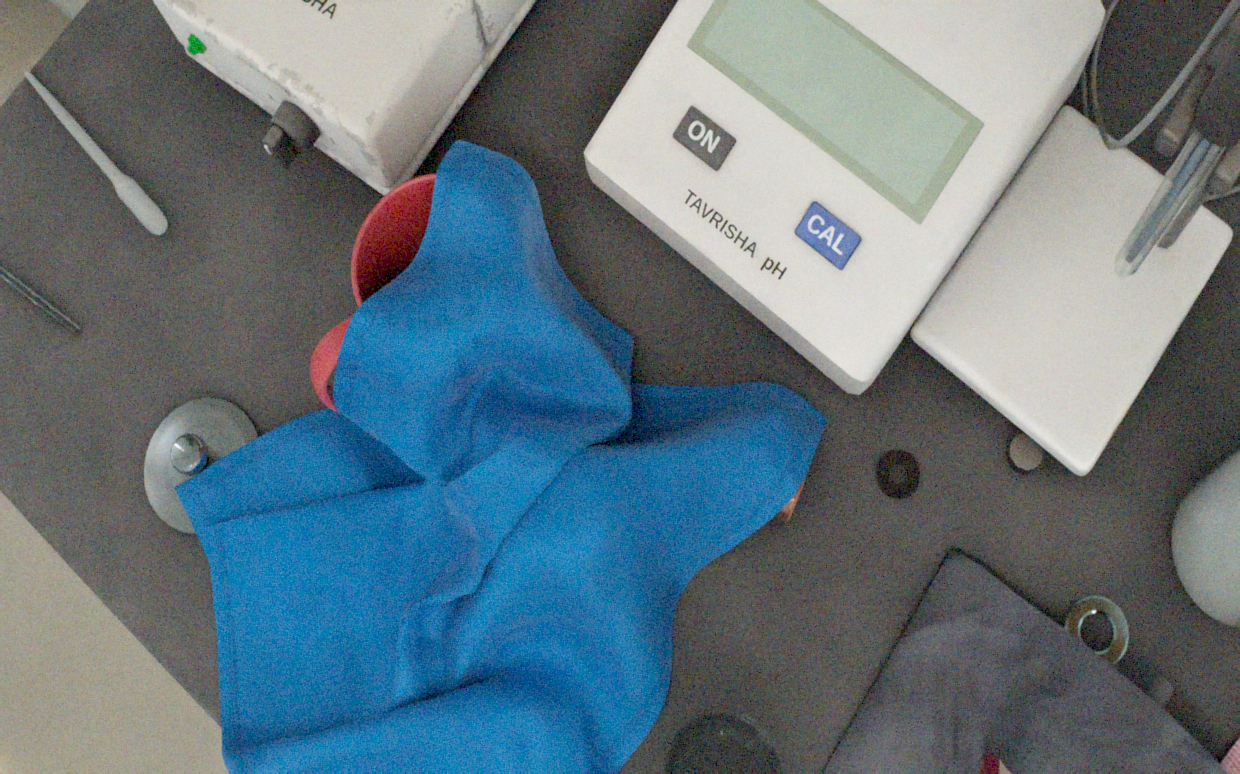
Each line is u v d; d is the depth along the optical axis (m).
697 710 0.601
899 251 0.606
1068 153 0.639
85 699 1.530
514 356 0.585
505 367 0.597
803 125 0.623
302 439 0.647
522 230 0.581
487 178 0.586
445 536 0.624
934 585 0.599
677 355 0.653
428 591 0.594
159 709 1.516
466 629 0.585
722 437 0.591
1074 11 0.603
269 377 0.675
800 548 0.618
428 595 0.589
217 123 0.725
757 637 0.608
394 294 0.576
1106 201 0.629
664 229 0.651
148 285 0.700
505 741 0.585
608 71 0.706
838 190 0.617
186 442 0.641
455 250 0.582
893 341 0.609
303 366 0.675
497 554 0.566
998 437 0.622
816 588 0.611
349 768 0.597
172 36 0.747
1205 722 0.572
